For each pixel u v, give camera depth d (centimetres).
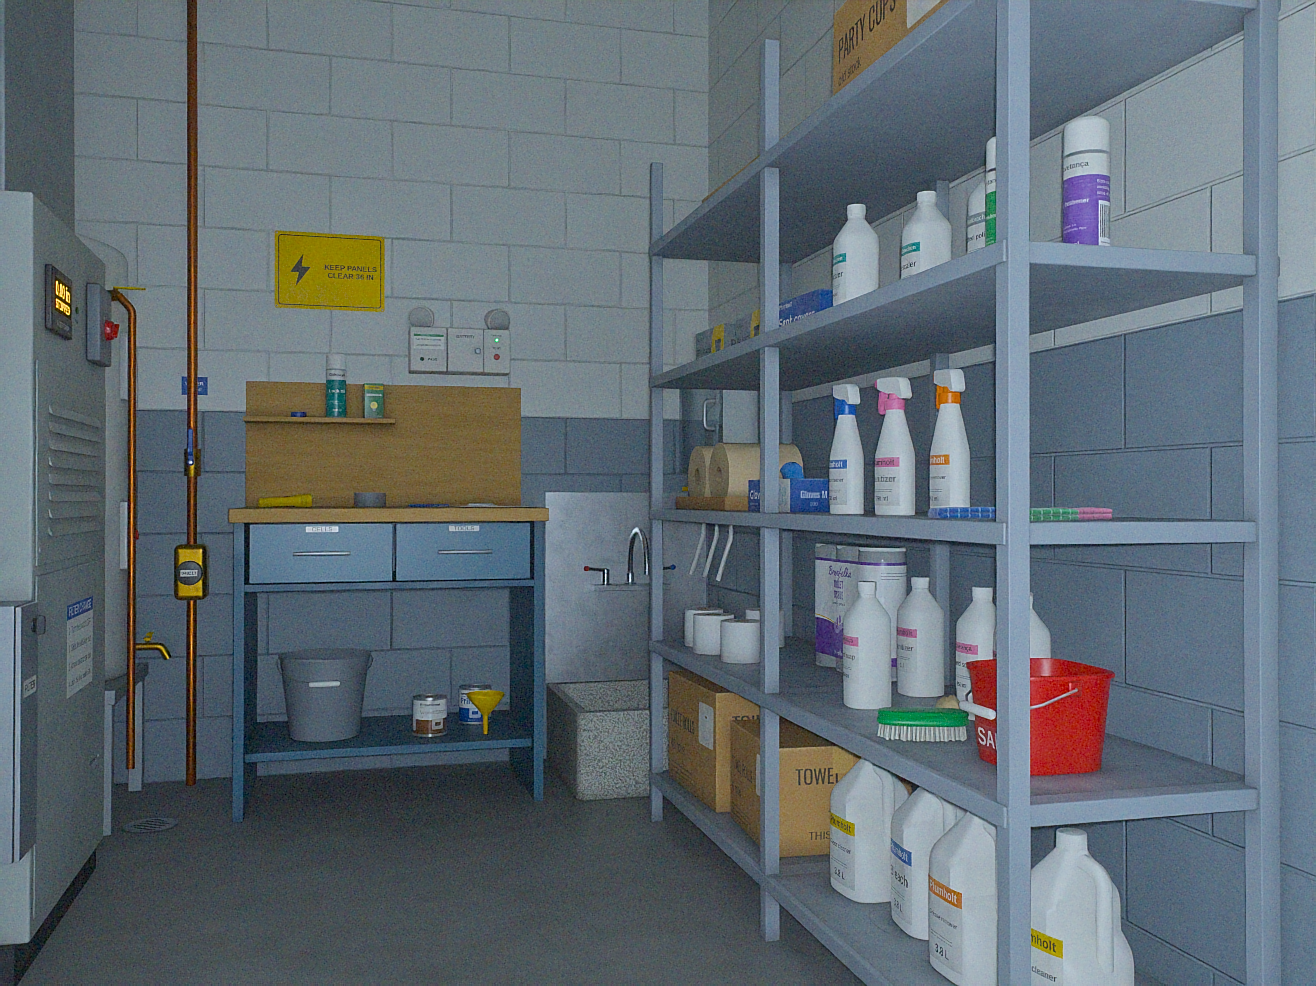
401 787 370.3
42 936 239.2
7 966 218.7
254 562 330.9
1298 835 163.3
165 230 379.2
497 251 407.2
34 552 223.6
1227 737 176.2
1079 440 211.4
